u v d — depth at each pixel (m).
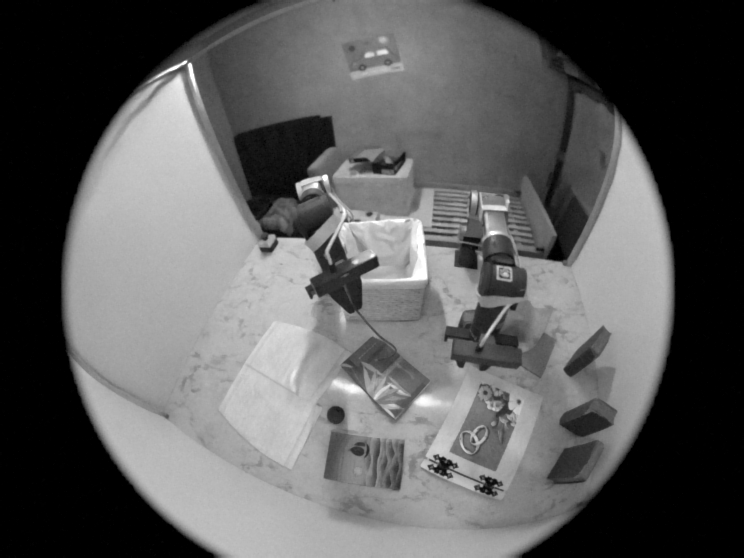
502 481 0.420
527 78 1.202
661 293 0.265
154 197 0.565
